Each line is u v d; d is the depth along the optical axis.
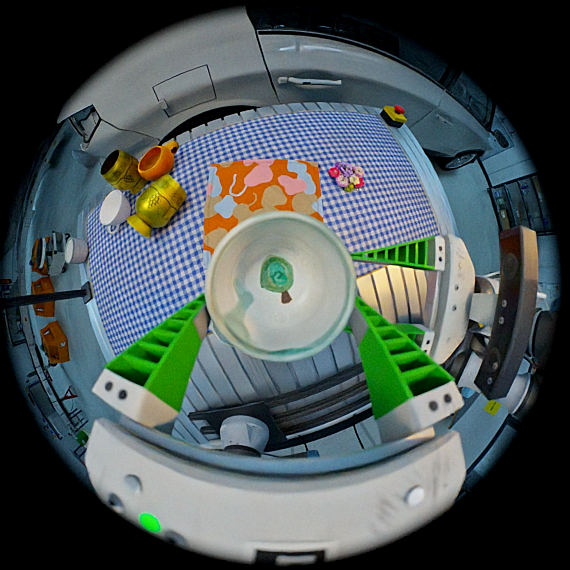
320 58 0.183
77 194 0.873
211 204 0.313
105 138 0.195
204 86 0.223
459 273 0.088
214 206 0.314
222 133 0.307
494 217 1.317
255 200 0.324
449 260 0.092
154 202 0.230
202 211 0.313
